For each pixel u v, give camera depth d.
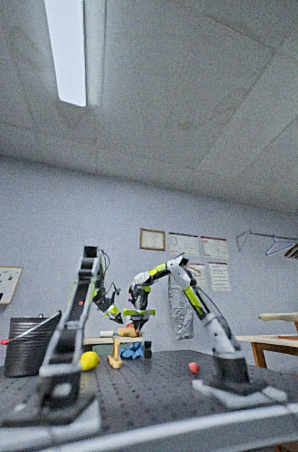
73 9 1.185
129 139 2.065
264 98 1.724
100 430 0.399
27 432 0.372
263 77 1.582
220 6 1.241
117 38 1.352
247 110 1.813
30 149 2.161
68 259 1.974
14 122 1.882
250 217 3.101
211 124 1.928
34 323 0.889
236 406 0.487
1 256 1.803
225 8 1.249
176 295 1.914
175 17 1.273
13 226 1.942
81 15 1.224
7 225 1.929
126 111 1.794
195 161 2.365
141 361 1.076
